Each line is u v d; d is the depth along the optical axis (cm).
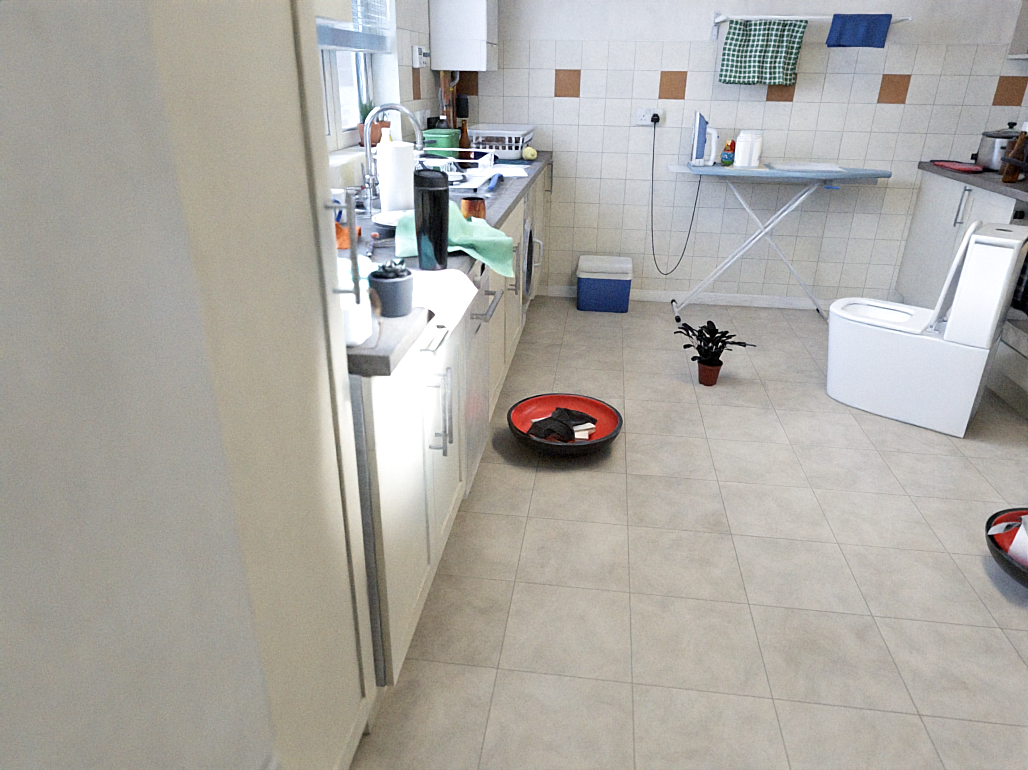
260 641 93.7
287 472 98.6
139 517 49.6
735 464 268.1
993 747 156.2
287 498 99.2
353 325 120.1
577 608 194.8
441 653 179.0
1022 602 199.6
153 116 48.3
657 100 411.8
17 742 40.0
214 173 75.4
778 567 212.3
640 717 162.1
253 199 84.1
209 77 73.3
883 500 246.7
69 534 43.0
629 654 179.6
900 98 395.5
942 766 151.7
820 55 392.0
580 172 433.6
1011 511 218.9
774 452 277.1
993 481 259.5
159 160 49.2
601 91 413.6
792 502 244.8
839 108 401.4
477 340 224.3
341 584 123.9
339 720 127.6
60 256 40.8
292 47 91.6
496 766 150.1
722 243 440.0
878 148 407.2
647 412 308.2
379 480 129.4
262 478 91.1
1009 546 215.6
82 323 42.9
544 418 278.2
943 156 404.5
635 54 403.5
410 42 331.5
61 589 42.6
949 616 194.0
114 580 47.4
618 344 384.9
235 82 78.4
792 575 209.0
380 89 319.7
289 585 101.8
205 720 60.4
